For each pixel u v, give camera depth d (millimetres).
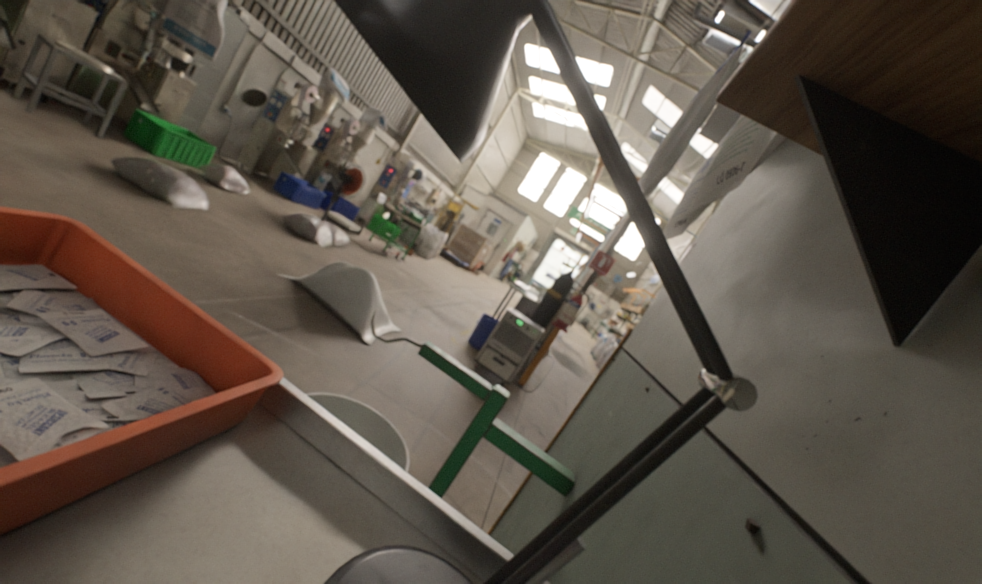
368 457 357
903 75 190
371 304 2742
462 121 208
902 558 159
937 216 213
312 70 6073
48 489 197
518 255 17164
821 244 354
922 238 214
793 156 560
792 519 218
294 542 274
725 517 261
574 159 18353
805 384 267
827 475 211
